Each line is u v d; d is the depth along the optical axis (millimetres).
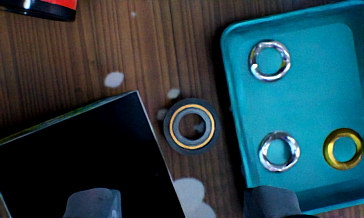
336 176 300
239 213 301
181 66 290
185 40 289
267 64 290
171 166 295
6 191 208
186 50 289
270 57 290
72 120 220
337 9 282
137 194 231
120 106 229
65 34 282
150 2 285
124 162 229
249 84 290
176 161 295
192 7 287
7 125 284
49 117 286
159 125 292
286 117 294
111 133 227
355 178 302
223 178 298
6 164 208
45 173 214
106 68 286
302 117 295
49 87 284
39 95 284
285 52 288
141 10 285
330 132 298
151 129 235
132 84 288
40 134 214
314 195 298
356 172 301
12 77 282
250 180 291
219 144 296
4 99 283
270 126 294
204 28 289
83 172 221
